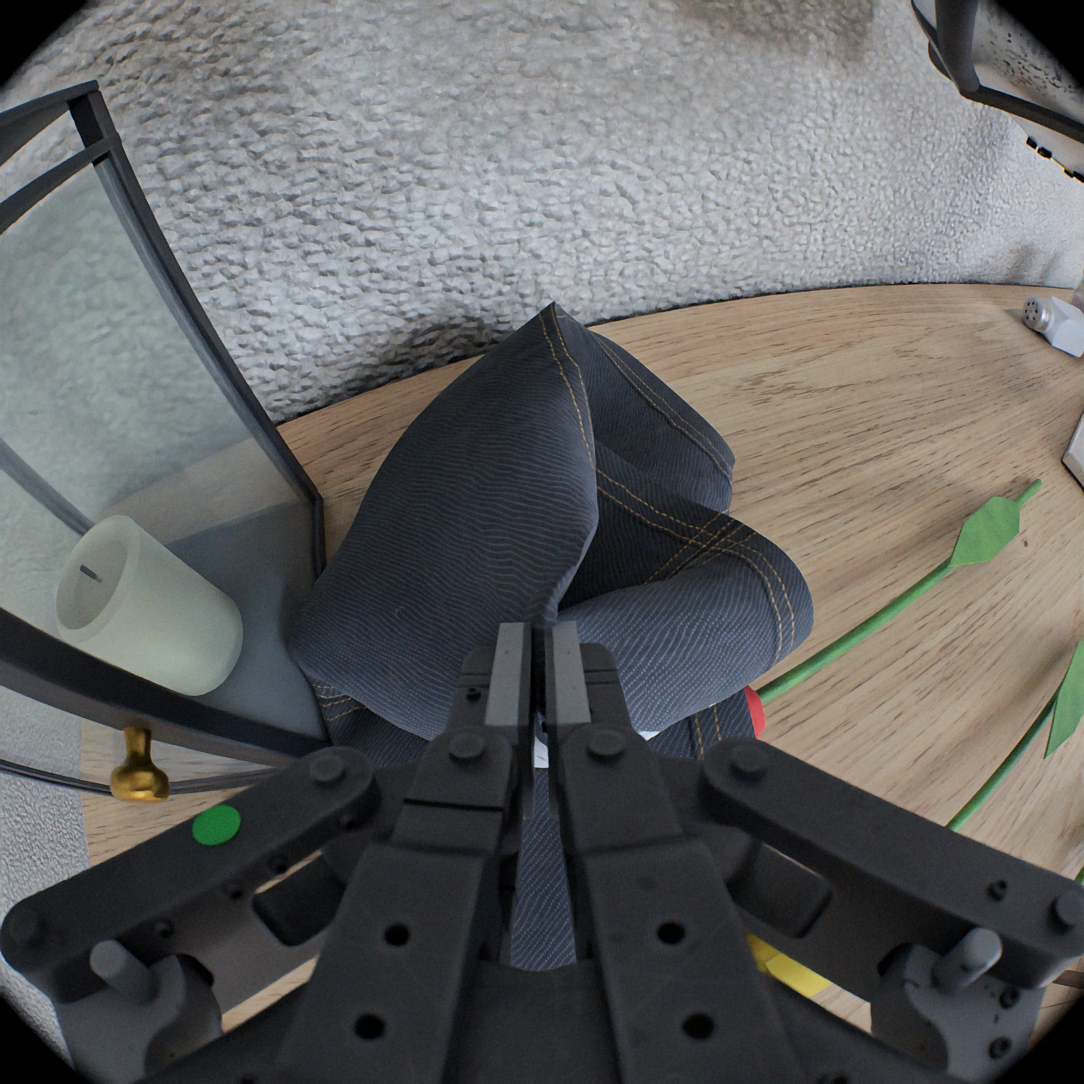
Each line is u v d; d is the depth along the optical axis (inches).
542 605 3.87
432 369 10.94
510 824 2.36
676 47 5.66
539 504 4.99
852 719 6.11
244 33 3.41
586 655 3.66
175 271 4.01
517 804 2.42
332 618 5.51
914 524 7.75
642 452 8.06
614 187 8.32
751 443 8.86
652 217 9.21
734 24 5.19
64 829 18.01
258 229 6.49
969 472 8.36
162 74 3.26
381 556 6.10
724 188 8.88
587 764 2.24
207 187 5.36
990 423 9.18
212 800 5.83
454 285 9.25
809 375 9.90
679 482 7.43
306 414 10.49
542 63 5.63
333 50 4.34
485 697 3.16
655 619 4.51
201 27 2.94
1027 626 6.40
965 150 8.03
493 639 4.97
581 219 8.81
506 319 10.49
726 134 7.60
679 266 10.64
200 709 3.33
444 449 6.47
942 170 8.83
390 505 6.53
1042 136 2.03
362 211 7.11
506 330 10.76
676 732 5.00
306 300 8.15
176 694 3.08
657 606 4.59
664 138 7.50
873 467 8.48
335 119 5.42
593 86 6.23
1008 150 7.77
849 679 6.43
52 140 2.88
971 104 6.37
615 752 2.24
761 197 9.27
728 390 9.63
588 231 9.12
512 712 2.75
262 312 7.91
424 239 8.09
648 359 10.20
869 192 9.52
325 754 2.28
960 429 9.04
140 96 3.35
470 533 5.54
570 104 6.48
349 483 8.81
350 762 2.23
